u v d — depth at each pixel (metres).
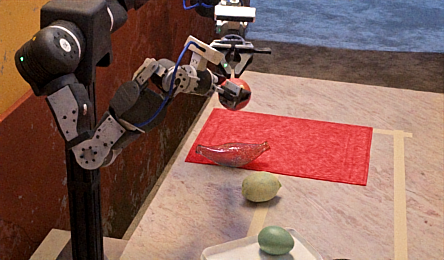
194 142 2.141
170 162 3.606
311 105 2.393
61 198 2.388
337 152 2.120
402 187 1.975
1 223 2.012
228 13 1.729
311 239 1.757
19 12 1.996
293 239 1.565
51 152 2.266
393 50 5.005
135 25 2.865
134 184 3.123
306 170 2.026
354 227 1.807
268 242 1.556
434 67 4.771
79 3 1.683
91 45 1.665
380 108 2.392
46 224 2.301
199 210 1.847
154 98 1.535
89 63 1.674
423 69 4.736
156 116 1.552
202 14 1.879
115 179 2.878
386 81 4.549
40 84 1.584
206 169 2.020
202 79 1.569
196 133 2.199
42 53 1.530
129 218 3.118
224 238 1.748
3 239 2.036
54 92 1.561
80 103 1.550
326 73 4.624
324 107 2.383
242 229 1.783
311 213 1.853
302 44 5.042
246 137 2.179
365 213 1.862
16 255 2.127
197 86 1.565
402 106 2.411
